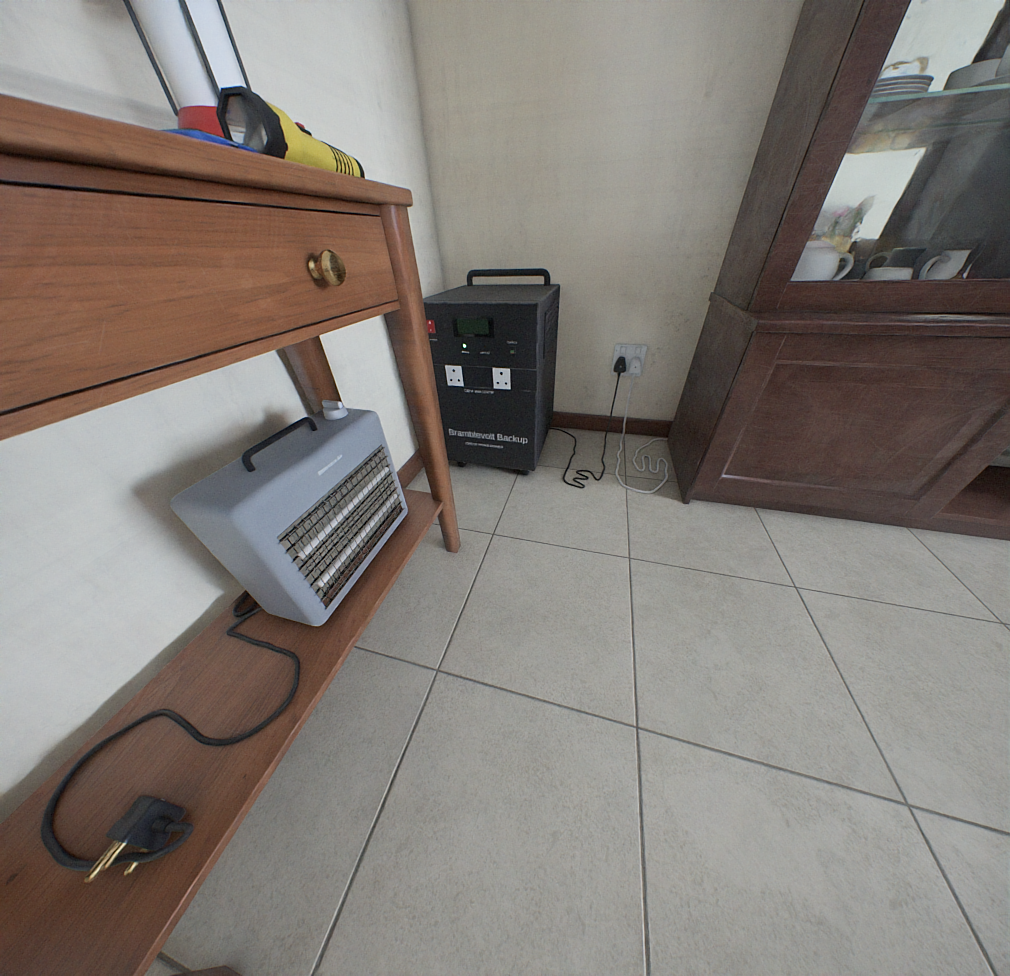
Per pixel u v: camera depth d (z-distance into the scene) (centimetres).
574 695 62.1
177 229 24.3
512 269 106.7
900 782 51.0
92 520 43.2
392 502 66.1
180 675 48.4
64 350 19.9
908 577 80.7
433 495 78.7
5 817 39.4
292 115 61.6
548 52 85.9
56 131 17.3
